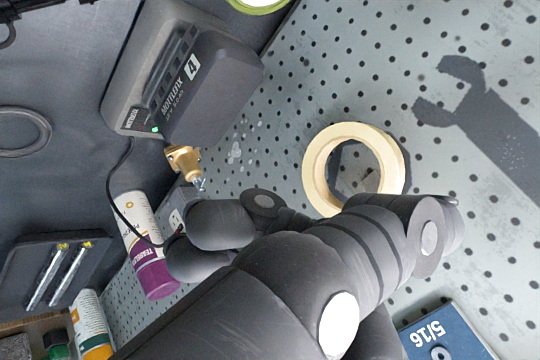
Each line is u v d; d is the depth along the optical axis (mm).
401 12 367
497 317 308
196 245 119
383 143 327
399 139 369
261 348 53
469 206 324
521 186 297
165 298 679
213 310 57
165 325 57
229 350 51
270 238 72
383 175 330
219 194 568
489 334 313
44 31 345
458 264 330
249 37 489
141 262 557
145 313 733
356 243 75
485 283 315
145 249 566
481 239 317
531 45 291
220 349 51
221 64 328
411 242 85
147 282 545
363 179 397
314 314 59
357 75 402
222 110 381
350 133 346
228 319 55
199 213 116
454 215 107
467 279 325
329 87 428
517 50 298
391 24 374
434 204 93
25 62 359
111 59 408
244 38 486
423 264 90
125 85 400
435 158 345
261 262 65
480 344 307
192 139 394
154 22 357
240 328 54
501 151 307
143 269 553
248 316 56
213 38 327
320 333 60
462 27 327
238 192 538
